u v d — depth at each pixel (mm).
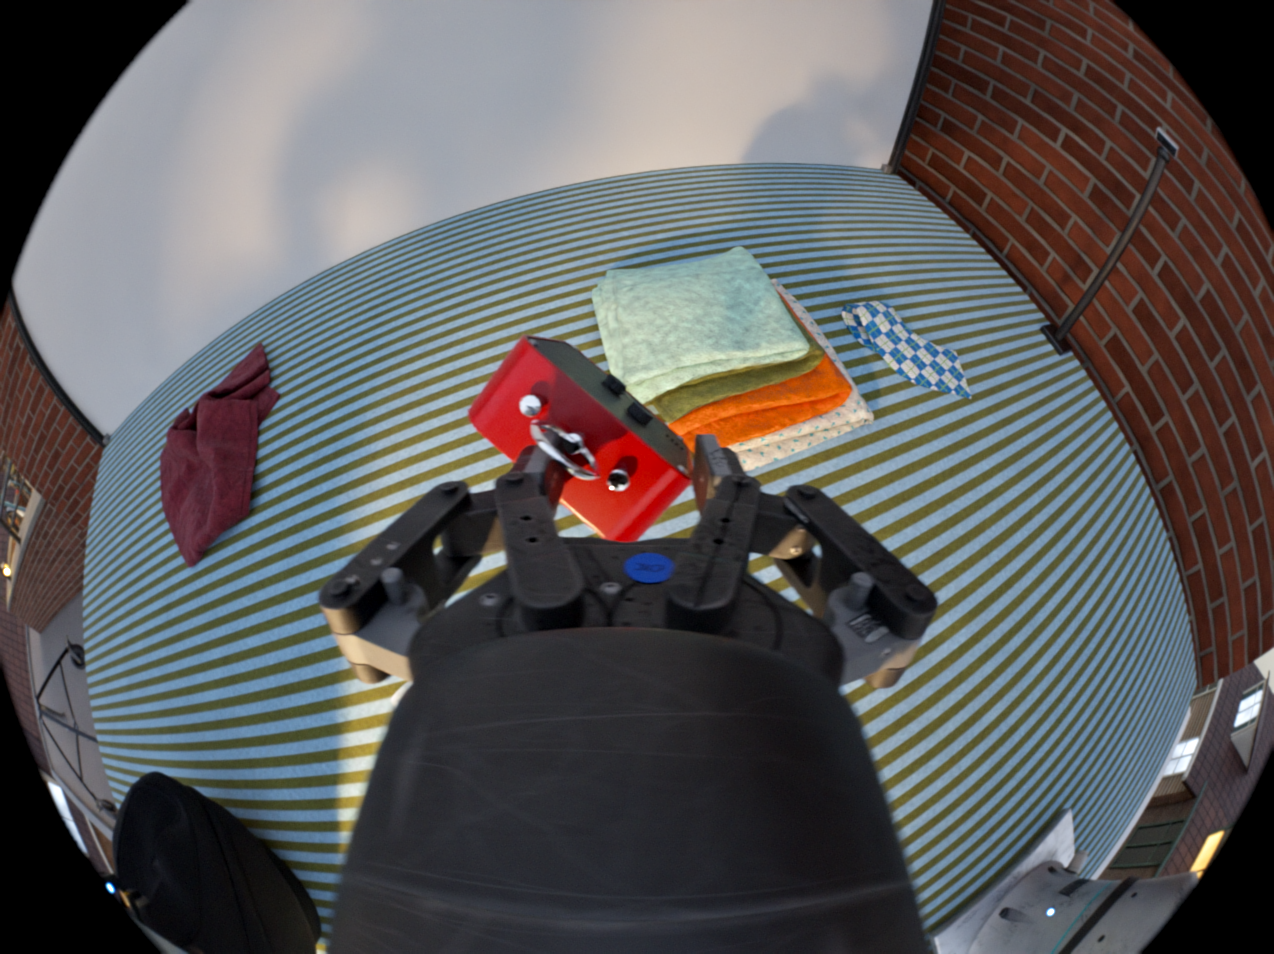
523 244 535
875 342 464
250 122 242
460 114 430
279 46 164
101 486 356
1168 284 319
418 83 354
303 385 433
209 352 476
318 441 399
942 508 384
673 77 481
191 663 277
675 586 79
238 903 91
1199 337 278
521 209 578
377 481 381
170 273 326
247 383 420
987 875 217
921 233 613
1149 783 197
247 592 323
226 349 474
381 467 387
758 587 92
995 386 461
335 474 383
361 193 462
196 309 417
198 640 291
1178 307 314
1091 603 336
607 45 403
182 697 256
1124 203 338
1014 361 487
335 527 359
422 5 239
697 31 406
